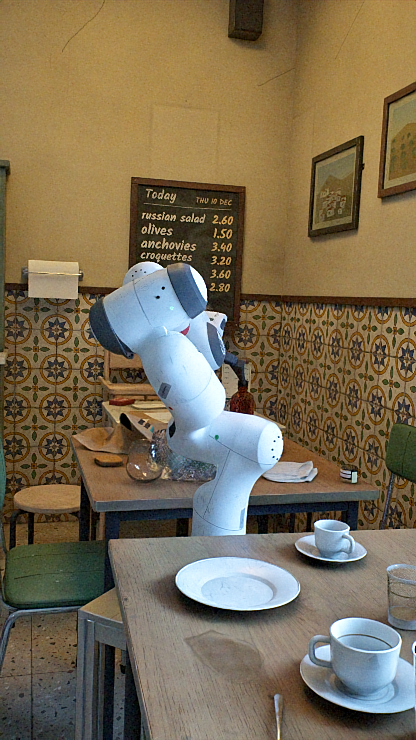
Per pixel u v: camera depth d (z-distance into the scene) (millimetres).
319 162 3225
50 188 3335
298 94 3521
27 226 3328
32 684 2066
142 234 3447
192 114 3467
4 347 3324
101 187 3395
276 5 3512
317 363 3238
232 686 790
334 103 3099
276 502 1587
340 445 2987
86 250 3411
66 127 3321
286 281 3646
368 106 2785
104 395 3423
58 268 3252
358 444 2825
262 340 3699
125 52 3351
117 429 2018
